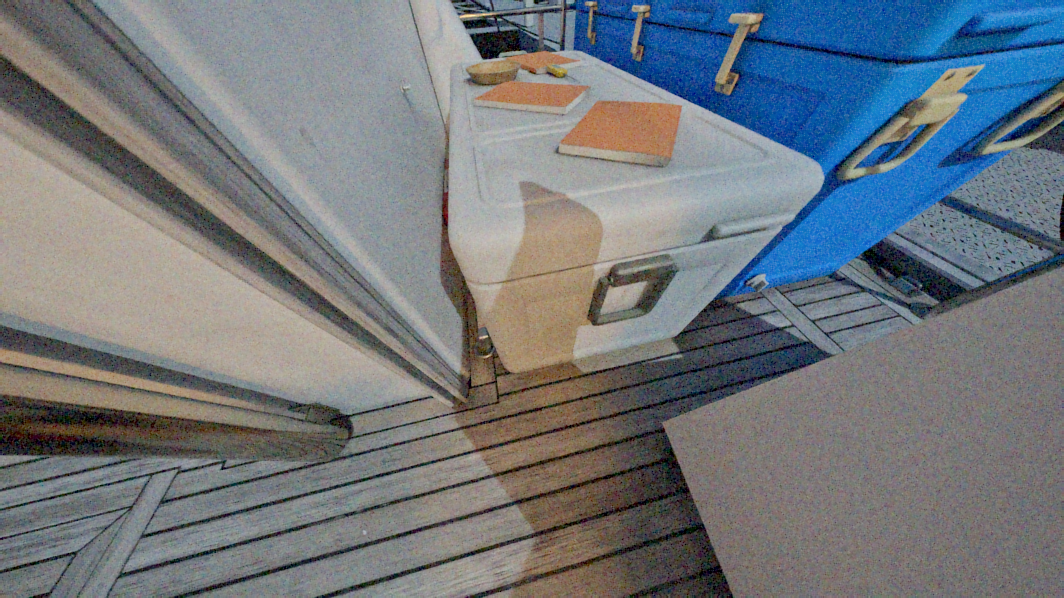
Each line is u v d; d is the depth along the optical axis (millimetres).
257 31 167
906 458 136
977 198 885
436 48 838
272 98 169
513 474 456
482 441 492
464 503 434
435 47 836
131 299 202
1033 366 98
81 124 107
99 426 214
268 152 160
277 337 280
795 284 690
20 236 152
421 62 764
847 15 294
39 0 83
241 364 306
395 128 404
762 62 388
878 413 145
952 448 121
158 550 417
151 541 425
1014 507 106
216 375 313
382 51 417
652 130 328
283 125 173
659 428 490
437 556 395
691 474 344
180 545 420
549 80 585
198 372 300
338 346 320
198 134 122
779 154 300
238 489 464
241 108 146
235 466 489
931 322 122
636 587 364
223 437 296
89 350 236
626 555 385
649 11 592
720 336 605
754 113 418
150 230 165
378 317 248
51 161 102
